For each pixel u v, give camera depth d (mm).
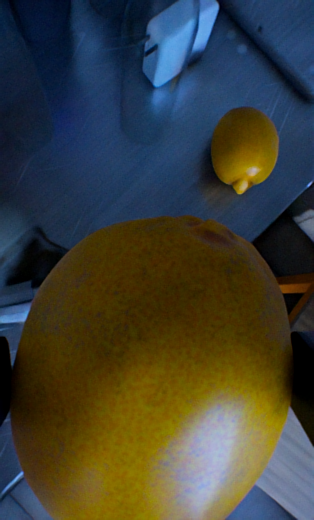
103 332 67
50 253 396
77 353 68
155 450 66
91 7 434
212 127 439
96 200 411
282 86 457
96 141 418
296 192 445
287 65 444
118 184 416
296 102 457
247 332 70
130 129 425
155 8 445
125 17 438
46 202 403
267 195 439
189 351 65
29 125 409
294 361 93
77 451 69
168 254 71
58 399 70
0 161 401
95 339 67
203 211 426
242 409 69
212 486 73
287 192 443
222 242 77
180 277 69
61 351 70
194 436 66
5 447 372
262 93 452
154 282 68
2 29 417
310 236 1382
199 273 69
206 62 447
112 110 424
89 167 414
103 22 434
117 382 65
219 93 445
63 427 69
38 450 76
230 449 70
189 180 428
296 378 92
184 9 361
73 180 410
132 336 65
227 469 72
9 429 374
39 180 404
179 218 88
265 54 456
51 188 405
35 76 416
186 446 67
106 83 427
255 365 70
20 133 407
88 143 416
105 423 66
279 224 1383
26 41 419
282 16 462
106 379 65
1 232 393
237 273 72
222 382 66
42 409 73
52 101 416
